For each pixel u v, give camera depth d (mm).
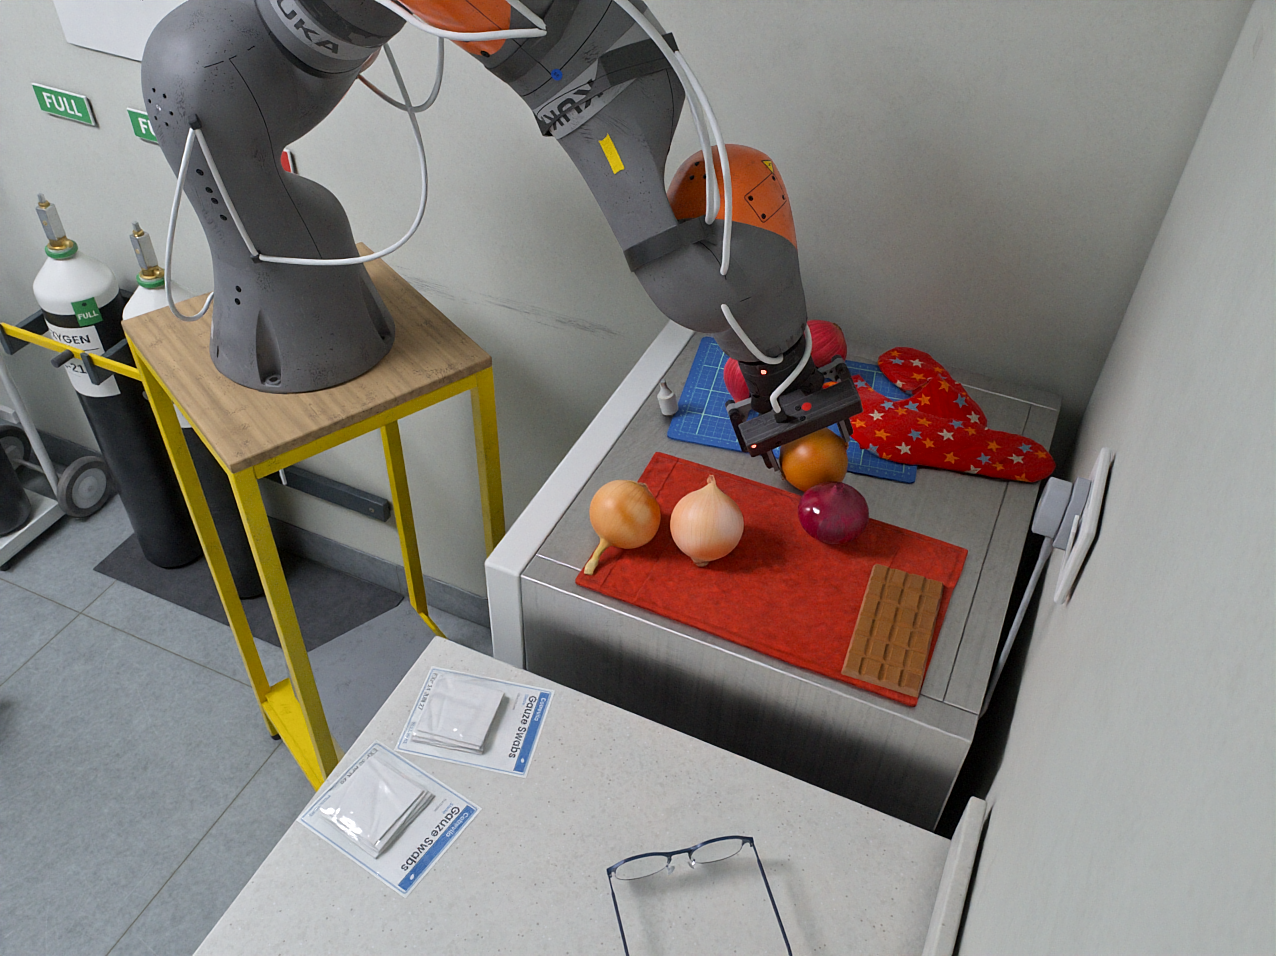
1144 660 545
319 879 999
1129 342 1149
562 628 1172
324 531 2409
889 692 1041
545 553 1169
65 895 1911
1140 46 1138
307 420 1337
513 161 1565
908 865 1024
